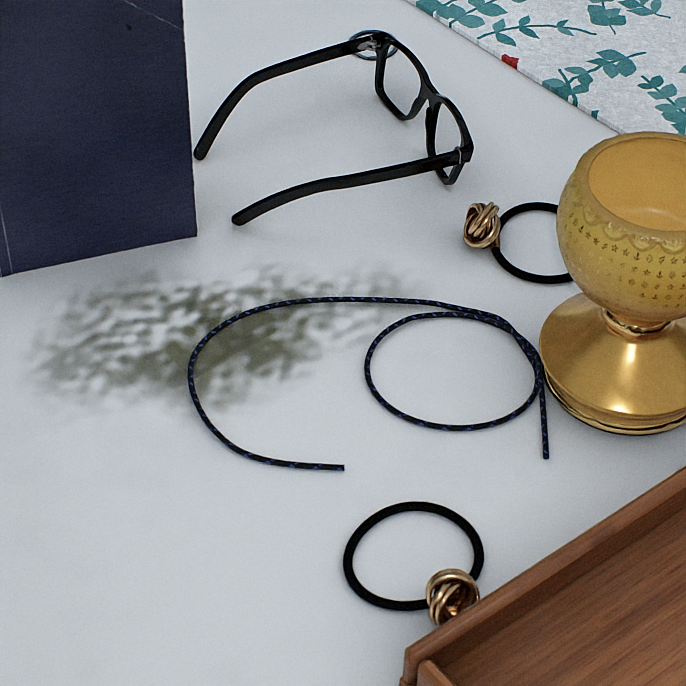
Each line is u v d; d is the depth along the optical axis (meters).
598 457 0.772
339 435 0.781
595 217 0.707
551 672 0.677
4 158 0.808
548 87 0.984
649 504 0.716
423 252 0.877
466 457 0.772
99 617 0.703
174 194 0.859
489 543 0.734
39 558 0.726
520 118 0.964
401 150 0.941
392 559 0.727
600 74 0.991
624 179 0.771
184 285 0.856
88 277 0.860
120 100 0.806
